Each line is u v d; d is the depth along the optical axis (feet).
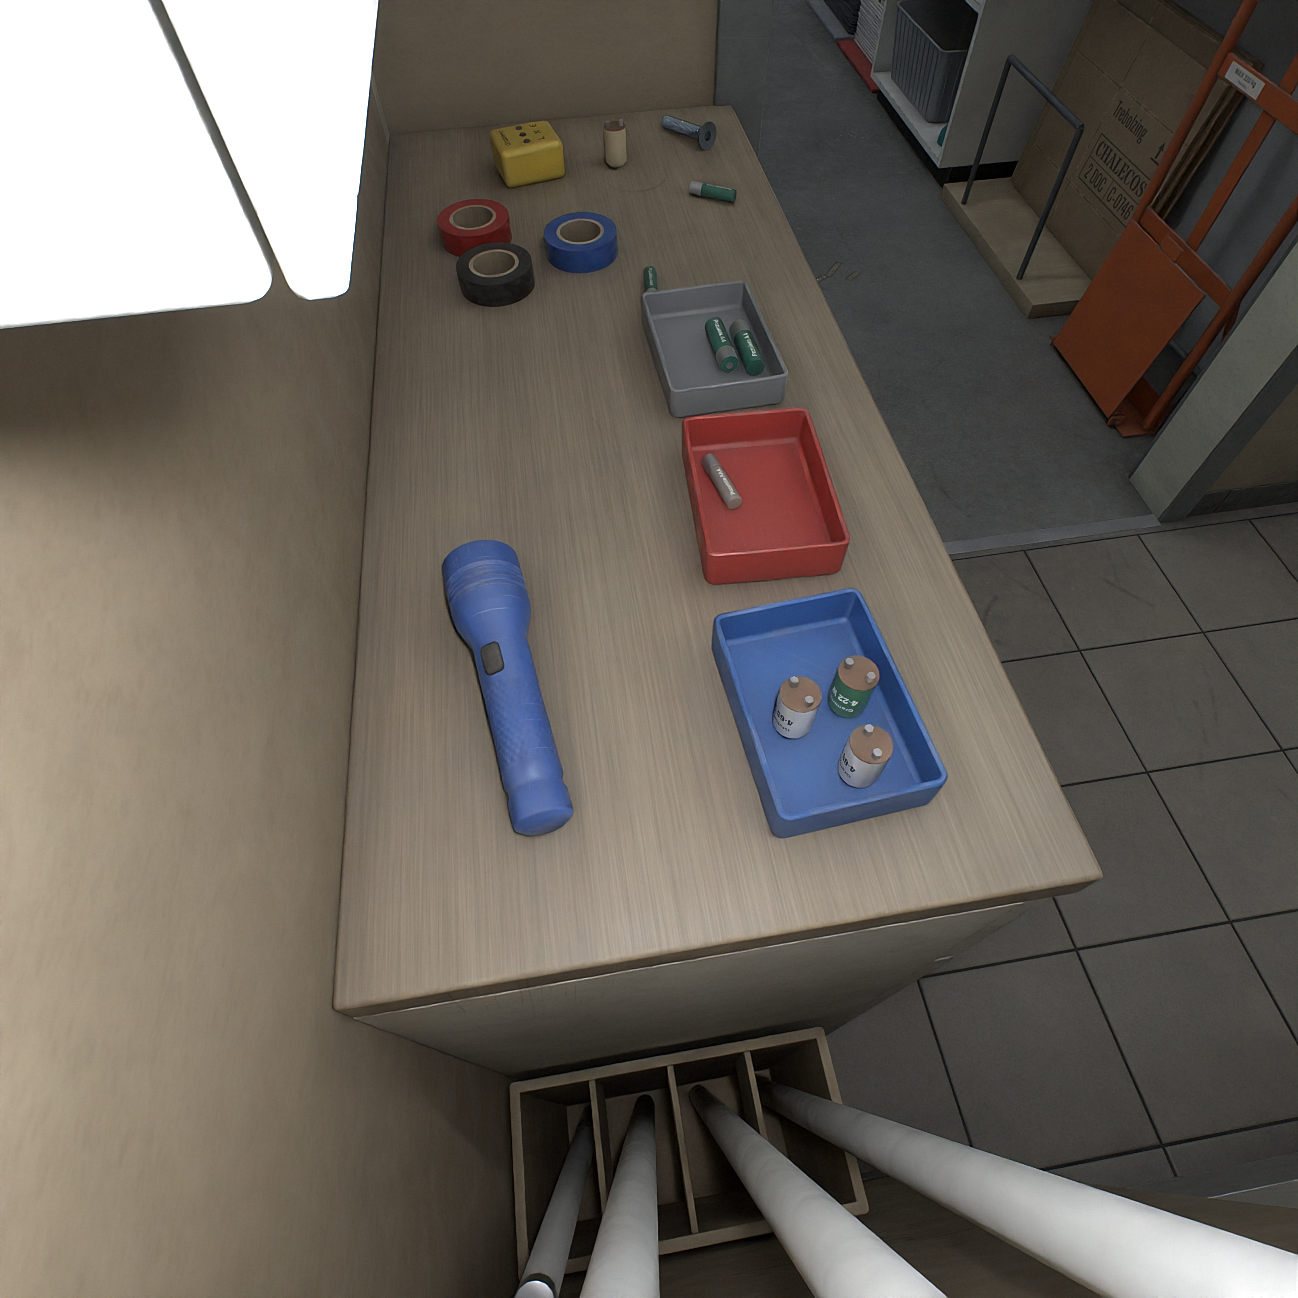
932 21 8.175
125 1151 0.645
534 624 1.465
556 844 1.228
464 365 1.899
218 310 1.059
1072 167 6.705
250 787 0.956
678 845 1.224
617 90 2.602
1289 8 4.942
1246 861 3.964
